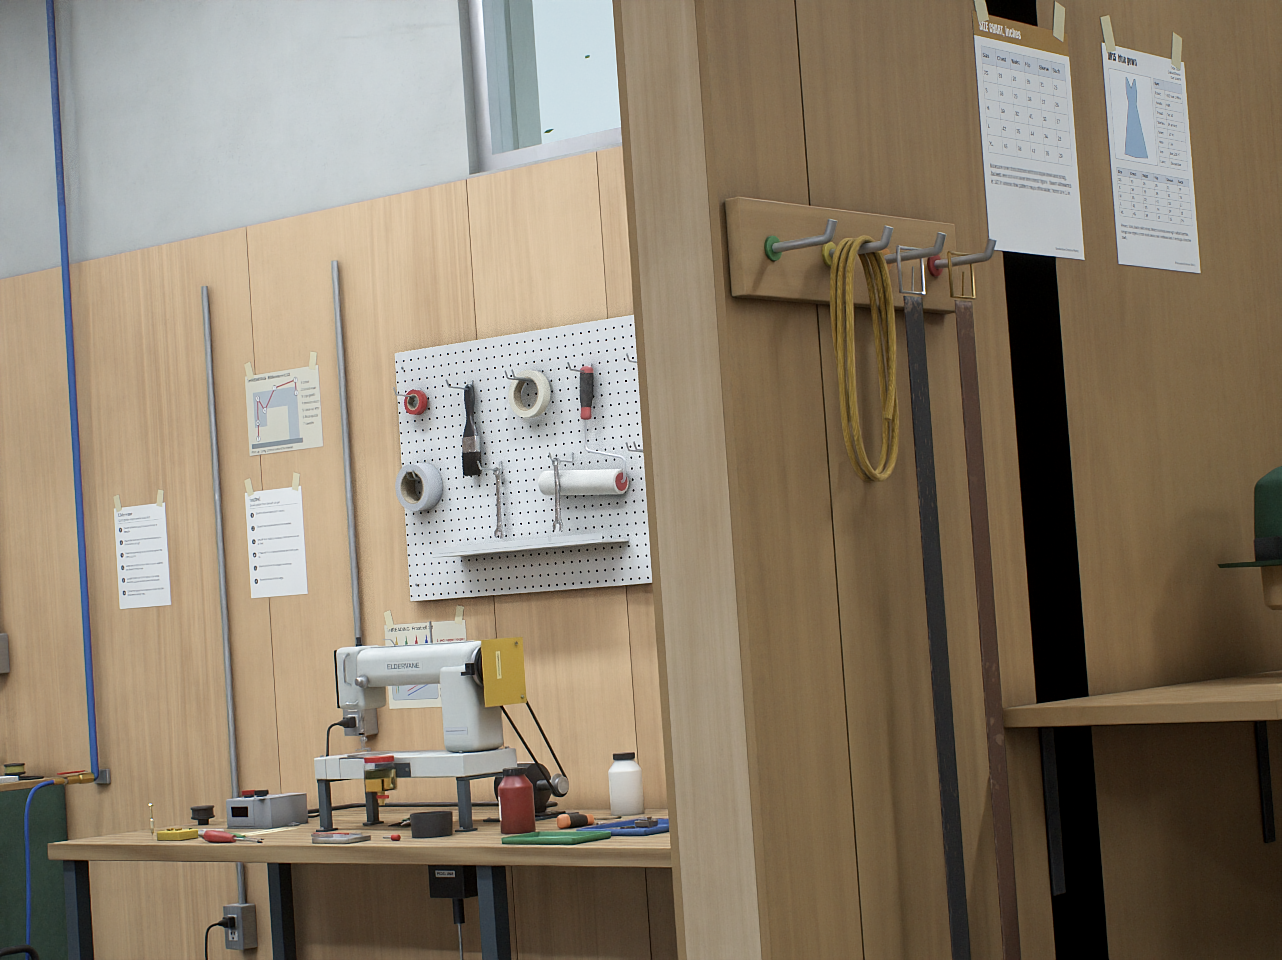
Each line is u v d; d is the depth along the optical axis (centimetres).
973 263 302.2
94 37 735.8
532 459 627.7
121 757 729.0
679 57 268.8
